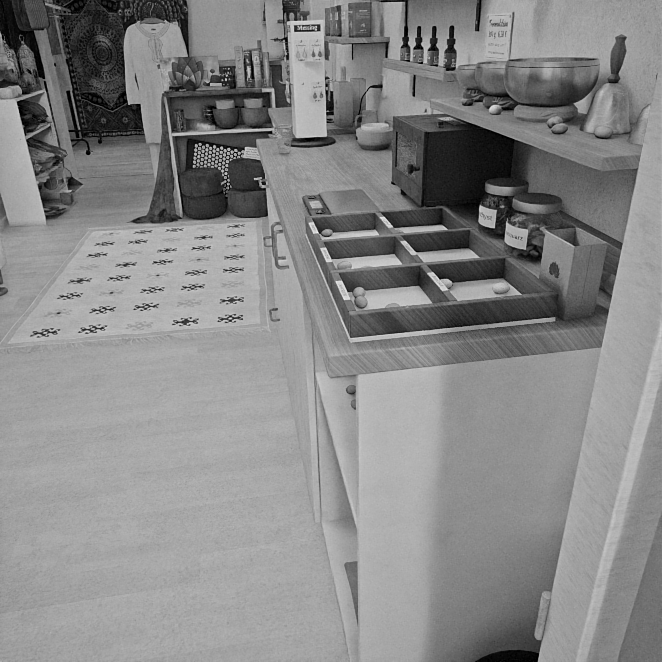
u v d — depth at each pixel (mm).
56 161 4845
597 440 384
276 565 1587
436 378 830
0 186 4323
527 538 1008
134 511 1780
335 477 1518
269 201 2214
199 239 4061
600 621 423
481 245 1042
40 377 2492
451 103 1246
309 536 1674
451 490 930
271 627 1423
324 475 1509
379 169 1754
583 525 412
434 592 1030
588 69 925
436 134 1211
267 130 4389
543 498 972
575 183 1117
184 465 1962
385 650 1079
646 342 327
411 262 978
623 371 350
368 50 2592
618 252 967
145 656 1366
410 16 1980
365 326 794
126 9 5133
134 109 8037
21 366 2579
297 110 2078
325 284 984
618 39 834
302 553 1620
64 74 8253
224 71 4372
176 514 1764
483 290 930
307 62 2015
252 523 1724
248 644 1385
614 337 355
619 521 378
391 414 845
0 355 2674
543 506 980
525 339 811
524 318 830
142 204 4945
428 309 798
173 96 4177
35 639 1412
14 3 4584
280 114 2775
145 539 1681
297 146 2111
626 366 347
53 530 1721
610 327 358
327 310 894
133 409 2261
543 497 971
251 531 1696
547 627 483
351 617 1320
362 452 867
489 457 912
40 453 2039
